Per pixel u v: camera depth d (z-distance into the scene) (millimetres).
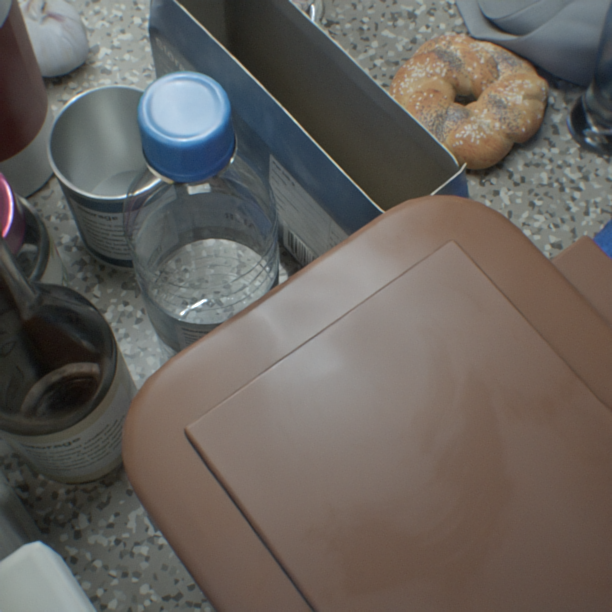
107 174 567
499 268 356
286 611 308
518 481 322
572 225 565
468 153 560
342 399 333
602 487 322
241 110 479
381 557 312
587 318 349
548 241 561
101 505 499
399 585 309
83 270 550
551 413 332
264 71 574
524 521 317
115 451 474
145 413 333
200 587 314
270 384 334
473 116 561
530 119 567
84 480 488
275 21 522
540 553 313
